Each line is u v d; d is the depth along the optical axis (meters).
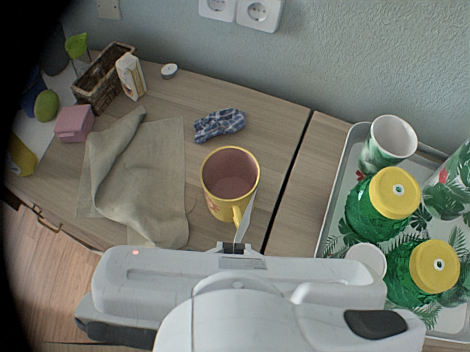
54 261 0.874
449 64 0.486
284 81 0.602
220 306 0.107
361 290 0.181
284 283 0.195
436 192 0.576
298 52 0.528
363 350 0.116
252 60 0.559
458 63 0.479
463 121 0.601
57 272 0.867
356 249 0.430
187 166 0.498
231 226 0.491
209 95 0.561
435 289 0.423
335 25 0.462
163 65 0.549
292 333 0.105
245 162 0.461
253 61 0.561
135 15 0.446
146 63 0.536
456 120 0.604
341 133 0.627
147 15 0.450
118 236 0.414
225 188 0.496
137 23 0.467
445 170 0.546
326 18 0.451
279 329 0.104
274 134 0.577
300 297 0.166
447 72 0.503
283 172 0.555
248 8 0.437
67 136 0.389
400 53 0.491
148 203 0.434
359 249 0.432
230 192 0.497
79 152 0.424
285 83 0.607
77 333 0.825
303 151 0.584
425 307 0.546
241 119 0.526
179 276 0.170
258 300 0.117
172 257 0.186
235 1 0.420
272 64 0.563
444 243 0.455
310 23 0.465
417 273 0.425
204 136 0.521
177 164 0.492
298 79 0.591
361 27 0.457
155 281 0.157
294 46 0.516
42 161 0.383
